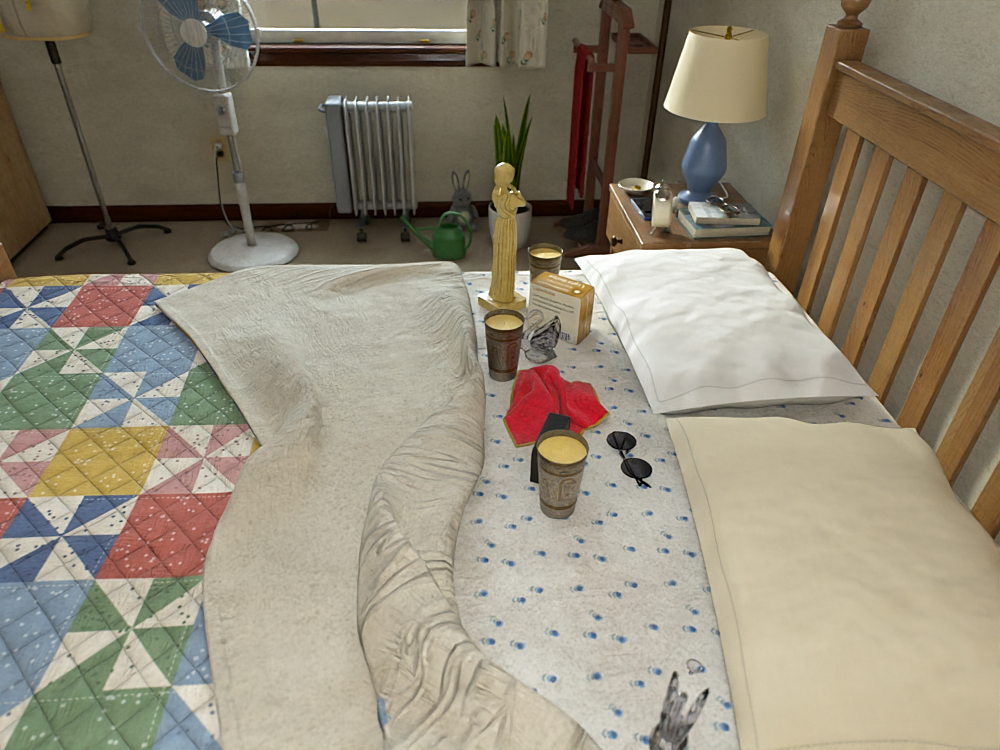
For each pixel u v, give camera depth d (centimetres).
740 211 201.9
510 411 134.8
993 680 80.9
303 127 330.5
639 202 217.0
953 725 78.1
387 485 108.3
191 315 160.7
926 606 87.5
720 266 162.1
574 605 101.8
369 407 134.8
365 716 86.2
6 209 306.4
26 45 302.0
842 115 159.1
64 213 344.1
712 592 96.3
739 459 110.1
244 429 130.6
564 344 157.2
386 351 150.3
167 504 115.2
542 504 115.1
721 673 93.7
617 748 85.4
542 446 111.5
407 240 335.7
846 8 154.9
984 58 126.3
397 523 103.1
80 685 89.8
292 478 116.3
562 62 322.6
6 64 305.6
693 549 110.6
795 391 132.6
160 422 131.8
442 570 97.0
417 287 173.2
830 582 90.5
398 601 90.9
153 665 92.2
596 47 306.9
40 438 127.6
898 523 98.3
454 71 321.3
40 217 332.0
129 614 98.4
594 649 96.2
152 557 106.4
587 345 157.0
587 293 151.8
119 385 140.7
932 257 132.1
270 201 349.8
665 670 93.9
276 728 84.9
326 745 83.3
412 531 103.2
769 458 109.4
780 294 153.9
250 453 125.4
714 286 153.4
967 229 131.6
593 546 110.7
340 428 129.5
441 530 102.3
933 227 131.6
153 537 109.5
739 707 82.6
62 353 149.4
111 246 327.0
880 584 90.1
